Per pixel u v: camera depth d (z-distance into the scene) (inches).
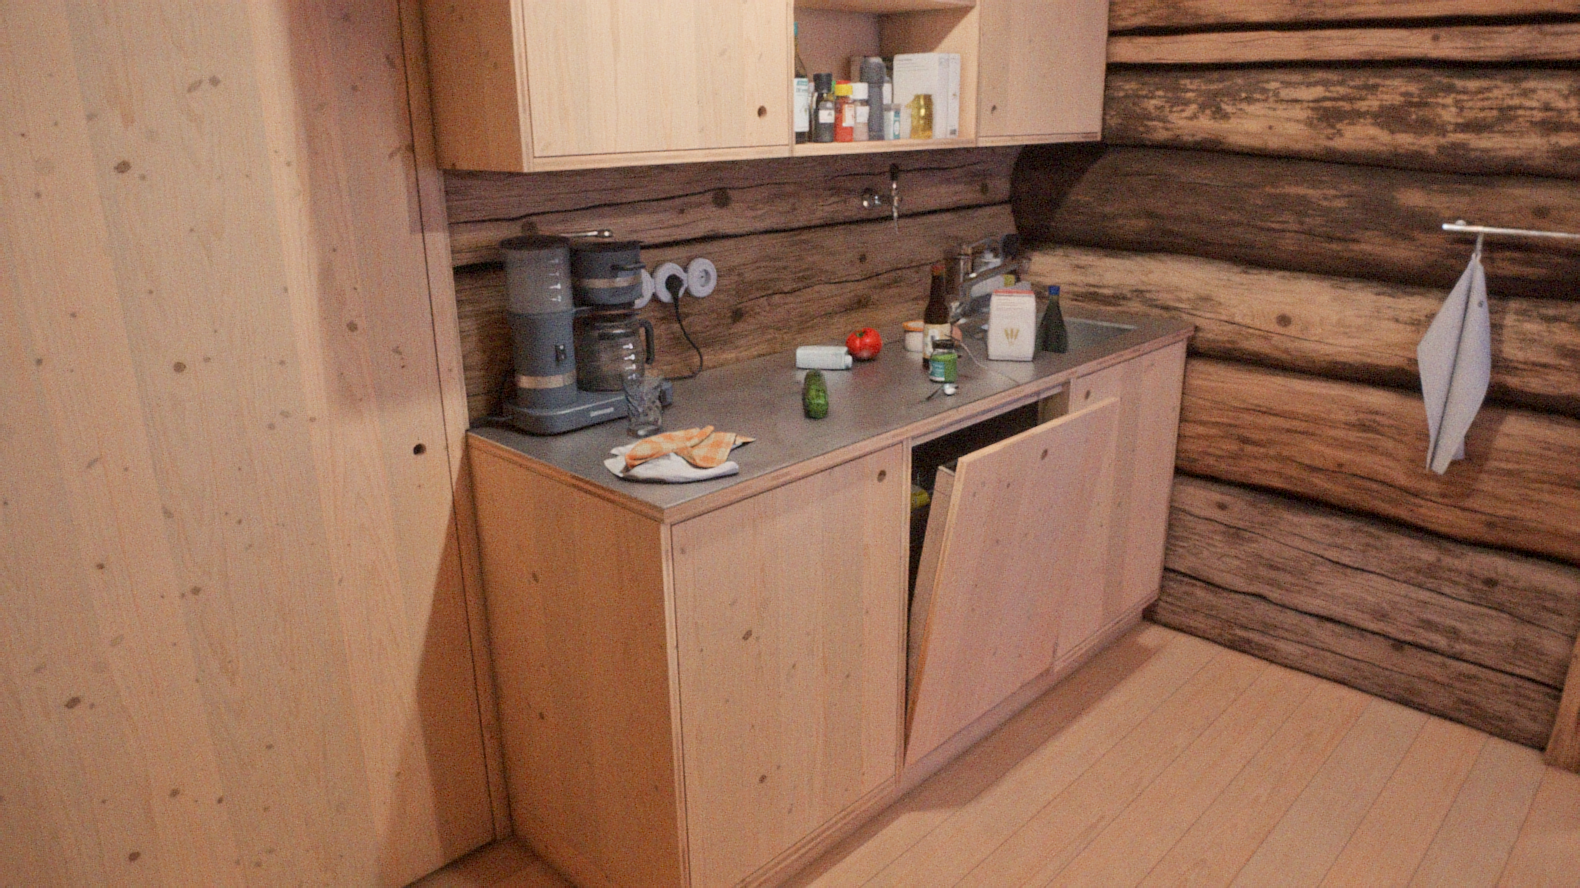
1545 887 78.71
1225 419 110.93
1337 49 95.22
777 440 73.75
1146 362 105.28
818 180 100.14
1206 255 111.08
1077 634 106.48
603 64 66.54
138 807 65.41
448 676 80.36
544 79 63.75
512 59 62.25
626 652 68.18
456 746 82.16
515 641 79.23
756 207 94.86
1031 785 93.34
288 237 65.30
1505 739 97.85
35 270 55.88
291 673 71.16
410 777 79.66
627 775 71.80
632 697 68.94
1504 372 92.49
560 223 80.59
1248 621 113.66
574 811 78.79
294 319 66.61
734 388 87.88
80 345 58.19
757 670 71.26
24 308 55.87
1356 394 101.60
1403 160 94.88
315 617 71.64
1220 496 112.92
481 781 84.58
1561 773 92.43
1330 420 103.28
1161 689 108.37
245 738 69.68
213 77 60.31
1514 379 92.16
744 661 70.10
